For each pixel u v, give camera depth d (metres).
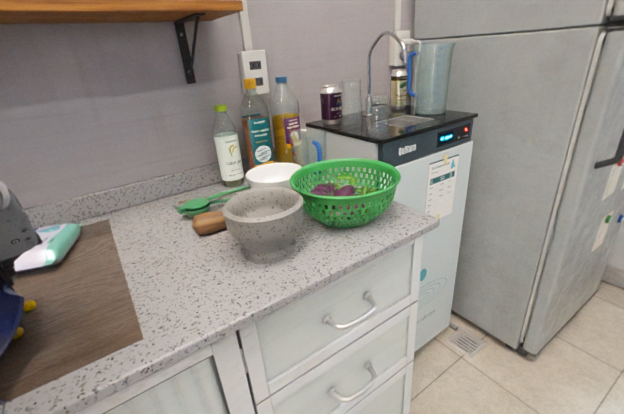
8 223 0.371
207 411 0.568
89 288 0.588
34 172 0.784
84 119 0.808
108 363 0.438
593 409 1.146
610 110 0.898
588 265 1.308
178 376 0.508
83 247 0.723
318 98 1.173
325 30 1.106
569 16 0.890
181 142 0.954
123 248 0.709
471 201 1.295
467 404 1.187
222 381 0.555
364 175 0.839
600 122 0.904
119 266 0.646
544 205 1.080
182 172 0.963
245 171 1.077
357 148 0.945
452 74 1.204
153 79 0.865
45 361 0.448
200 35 0.897
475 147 1.216
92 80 0.793
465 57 1.147
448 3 1.140
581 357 1.328
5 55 0.699
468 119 1.053
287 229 0.585
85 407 0.402
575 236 1.082
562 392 1.205
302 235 0.708
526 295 1.224
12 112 0.731
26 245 0.413
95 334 0.487
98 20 0.722
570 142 0.982
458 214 1.204
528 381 1.251
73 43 0.753
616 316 1.504
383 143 0.866
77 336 0.485
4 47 0.694
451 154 1.062
